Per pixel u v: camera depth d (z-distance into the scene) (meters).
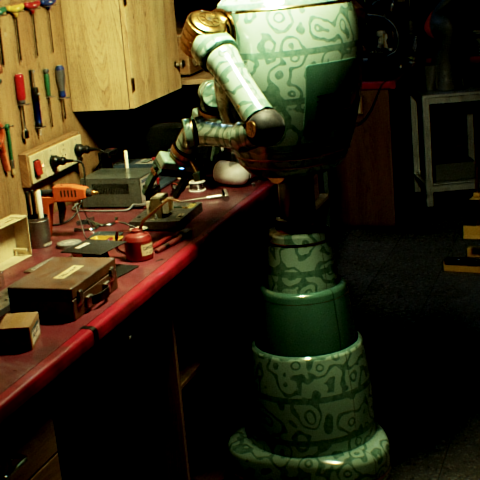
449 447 3.667
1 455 2.150
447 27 6.487
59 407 2.710
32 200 3.164
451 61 6.556
